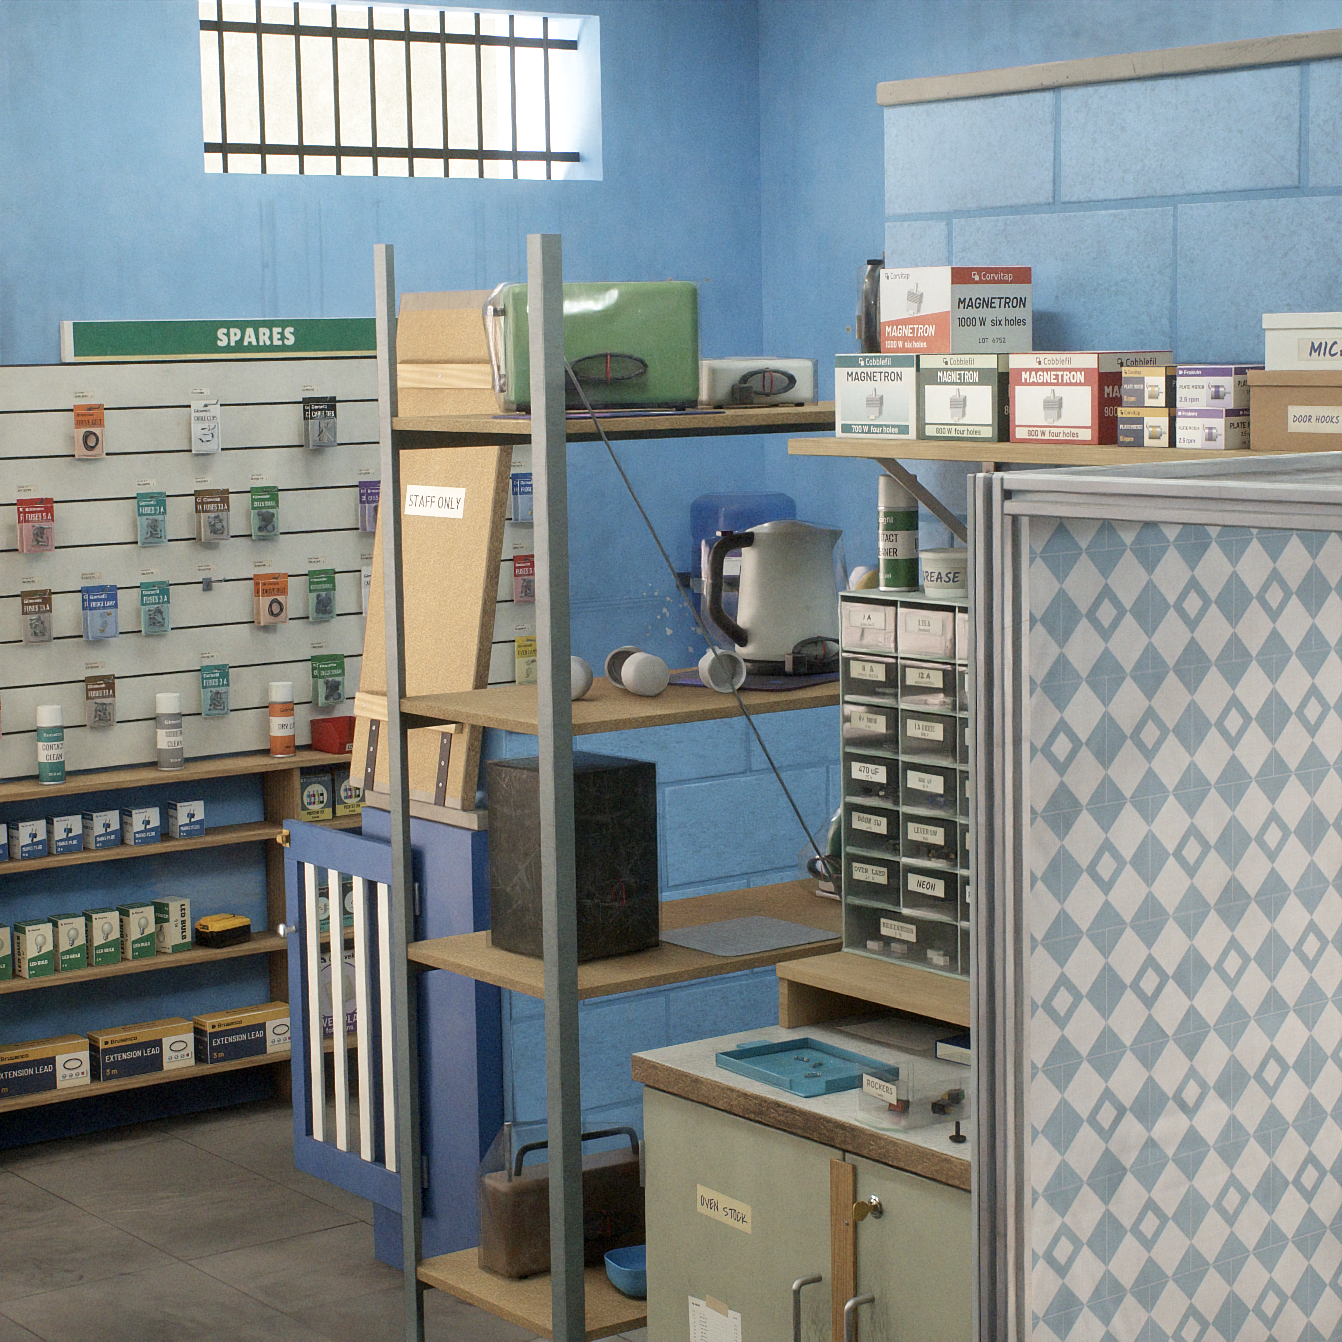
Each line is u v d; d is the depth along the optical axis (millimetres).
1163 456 3206
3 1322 5371
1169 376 3255
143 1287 5553
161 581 6595
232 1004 6843
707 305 7505
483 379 5277
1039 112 3669
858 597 3818
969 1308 3216
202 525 6612
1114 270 3589
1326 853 1689
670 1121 3638
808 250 7445
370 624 5558
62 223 6428
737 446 7601
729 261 7536
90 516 6503
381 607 5531
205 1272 5640
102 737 6565
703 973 3854
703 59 7433
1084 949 1568
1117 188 3572
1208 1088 1640
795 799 5696
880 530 3785
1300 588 1655
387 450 3929
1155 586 1580
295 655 6844
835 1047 3629
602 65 7249
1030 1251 1531
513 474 7140
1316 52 3293
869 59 7197
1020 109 3695
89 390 6477
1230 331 3446
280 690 6740
